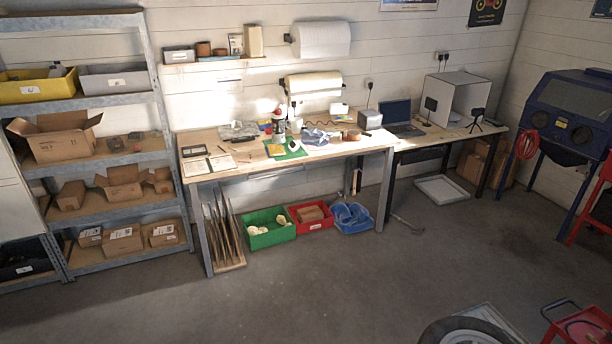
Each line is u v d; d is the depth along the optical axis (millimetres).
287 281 2579
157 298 2442
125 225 2931
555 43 3177
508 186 3683
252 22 2524
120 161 2273
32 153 2289
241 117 2844
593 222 2690
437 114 3149
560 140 2779
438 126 3152
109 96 2067
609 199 2598
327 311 2352
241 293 2482
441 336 1273
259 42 2419
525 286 2542
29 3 2033
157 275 2627
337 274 2639
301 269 2683
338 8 2702
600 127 2490
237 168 2229
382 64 3082
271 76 2769
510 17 3342
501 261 2761
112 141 2269
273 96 2856
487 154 3312
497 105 3859
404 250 2868
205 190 3047
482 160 3626
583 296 2464
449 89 2955
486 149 3650
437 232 3067
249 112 2848
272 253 2835
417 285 2548
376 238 2996
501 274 2642
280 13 2564
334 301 2423
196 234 3038
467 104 3307
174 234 2723
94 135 2415
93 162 2215
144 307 2377
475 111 2938
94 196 2563
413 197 3542
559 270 2679
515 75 3607
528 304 2404
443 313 2340
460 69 3427
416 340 2168
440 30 3130
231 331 2220
